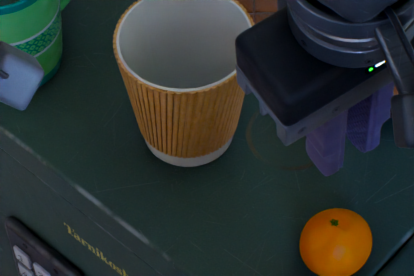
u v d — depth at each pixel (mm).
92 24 1046
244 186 933
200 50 950
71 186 954
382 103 676
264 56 596
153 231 918
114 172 953
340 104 619
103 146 969
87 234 1004
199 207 927
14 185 1061
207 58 953
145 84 859
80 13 1054
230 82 856
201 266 896
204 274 892
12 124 991
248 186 933
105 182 949
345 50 573
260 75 596
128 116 984
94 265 1041
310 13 553
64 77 1014
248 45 601
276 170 939
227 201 927
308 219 911
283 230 907
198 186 938
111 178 950
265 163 944
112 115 986
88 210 960
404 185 919
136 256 953
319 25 556
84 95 1001
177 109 869
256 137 959
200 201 930
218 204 926
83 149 969
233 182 937
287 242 901
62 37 1040
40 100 1003
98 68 1016
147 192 939
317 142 691
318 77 587
